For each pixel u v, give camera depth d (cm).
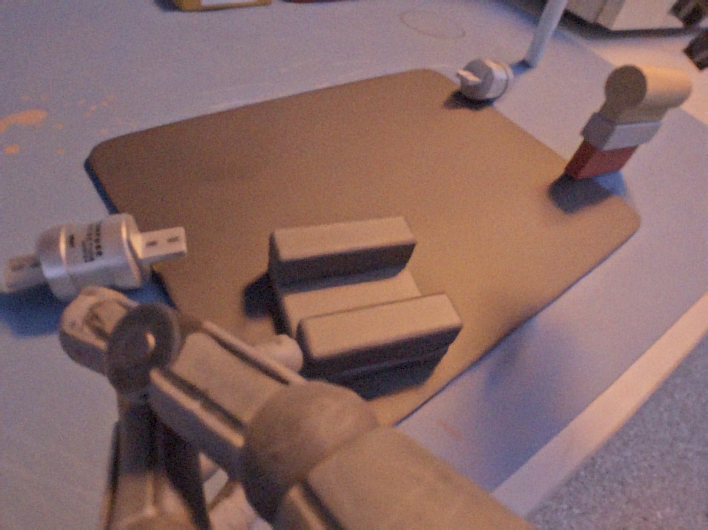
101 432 14.3
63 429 14.1
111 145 22.9
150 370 6.2
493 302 20.8
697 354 146.4
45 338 16.0
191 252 19.4
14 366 15.1
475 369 18.8
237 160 23.9
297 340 15.7
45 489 12.9
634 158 34.0
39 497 12.7
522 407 18.0
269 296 18.7
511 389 18.5
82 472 13.4
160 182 21.8
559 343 20.5
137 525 5.1
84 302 7.5
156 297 18.1
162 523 5.2
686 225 29.3
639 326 22.2
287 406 5.2
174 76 29.1
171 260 18.9
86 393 15.1
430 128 29.7
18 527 12.0
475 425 17.1
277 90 30.2
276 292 18.1
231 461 5.4
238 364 6.3
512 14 51.9
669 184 32.5
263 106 27.8
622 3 48.4
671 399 132.1
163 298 18.1
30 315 16.5
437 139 29.0
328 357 14.7
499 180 27.3
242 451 5.2
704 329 23.3
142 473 6.1
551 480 16.4
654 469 115.7
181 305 17.6
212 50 32.3
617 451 117.5
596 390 19.2
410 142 28.1
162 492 5.6
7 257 17.9
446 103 32.5
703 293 25.0
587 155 27.6
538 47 40.2
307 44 35.7
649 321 22.6
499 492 15.8
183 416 5.8
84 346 7.0
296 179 23.8
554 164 29.9
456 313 16.8
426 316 16.4
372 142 27.4
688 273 25.9
